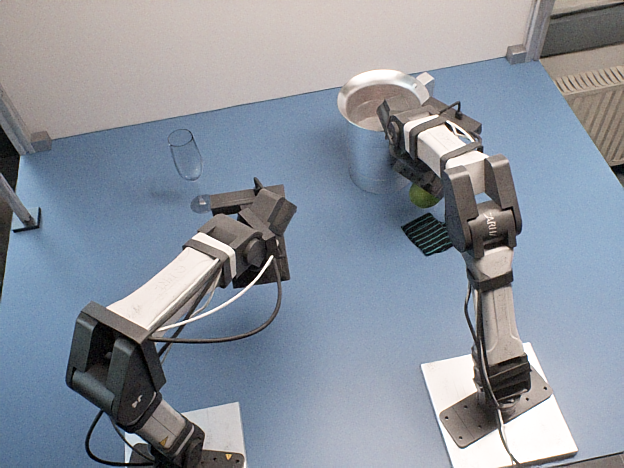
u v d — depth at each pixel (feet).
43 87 4.928
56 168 5.140
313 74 5.301
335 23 4.943
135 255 4.536
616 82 6.354
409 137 3.348
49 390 3.949
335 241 4.465
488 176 2.933
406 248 4.378
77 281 4.439
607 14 6.056
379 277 4.253
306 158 4.978
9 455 3.717
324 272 4.314
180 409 3.803
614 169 8.030
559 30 6.084
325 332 4.036
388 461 3.518
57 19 4.501
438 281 4.196
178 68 5.013
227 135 5.210
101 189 4.957
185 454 3.165
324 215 4.615
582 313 3.969
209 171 4.979
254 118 5.308
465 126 3.824
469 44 5.346
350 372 3.857
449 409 3.577
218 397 3.829
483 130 5.004
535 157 4.787
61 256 4.585
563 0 5.916
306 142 5.085
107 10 4.514
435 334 3.964
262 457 3.589
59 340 4.161
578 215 4.428
